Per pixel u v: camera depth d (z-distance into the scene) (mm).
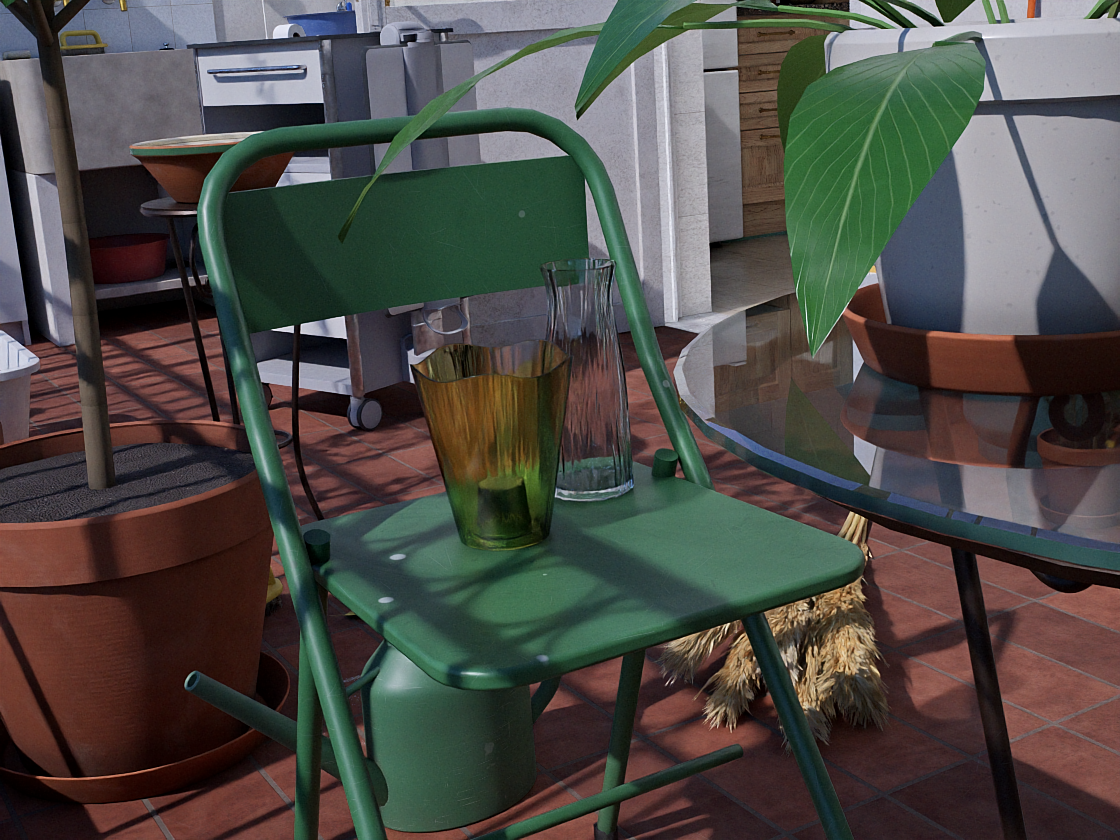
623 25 480
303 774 1279
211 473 1833
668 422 1337
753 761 1732
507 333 4015
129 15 4940
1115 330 594
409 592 1089
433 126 1298
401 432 3279
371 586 1105
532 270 1379
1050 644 1998
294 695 1982
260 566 1788
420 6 3717
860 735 1779
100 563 1603
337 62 3103
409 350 3339
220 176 1196
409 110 3143
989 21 671
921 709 1835
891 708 1843
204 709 1759
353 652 2111
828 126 439
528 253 1374
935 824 1574
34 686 1684
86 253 1730
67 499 1750
